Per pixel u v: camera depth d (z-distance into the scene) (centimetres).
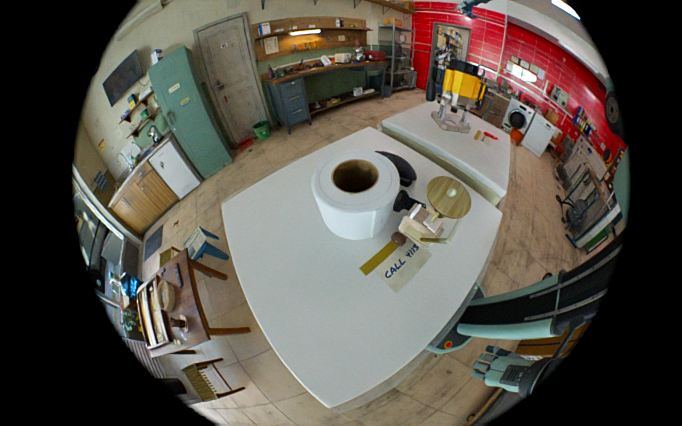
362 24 218.4
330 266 26.0
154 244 86.3
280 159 184.5
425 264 25.0
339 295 22.3
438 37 337.0
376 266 25.6
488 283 74.2
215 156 163.5
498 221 28.4
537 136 164.0
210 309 63.4
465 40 441.8
